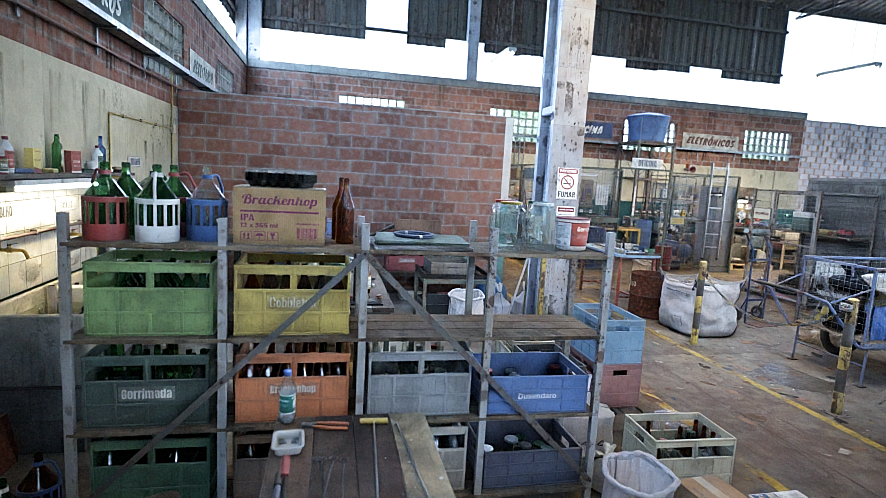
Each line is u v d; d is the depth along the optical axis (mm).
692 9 14903
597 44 14464
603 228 11198
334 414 2612
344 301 2560
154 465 2475
